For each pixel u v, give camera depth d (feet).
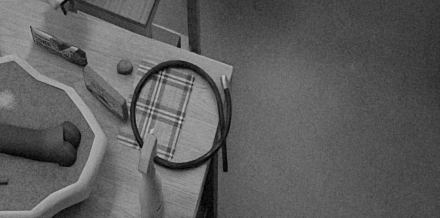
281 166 10.051
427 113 10.303
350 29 10.796
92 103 7.343
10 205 6.509
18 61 7.008
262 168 10.045
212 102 7.327
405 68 10.558
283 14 10.899
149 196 6.554
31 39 7.615
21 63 6.999
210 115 7.277
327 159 10.078
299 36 10.763
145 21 7.653
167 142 7.177
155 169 6.460
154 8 7.823
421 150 10.106
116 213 6.935
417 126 10.234
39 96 6.881
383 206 9.829
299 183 9.961
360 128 10.234
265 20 10.866
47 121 6.789
